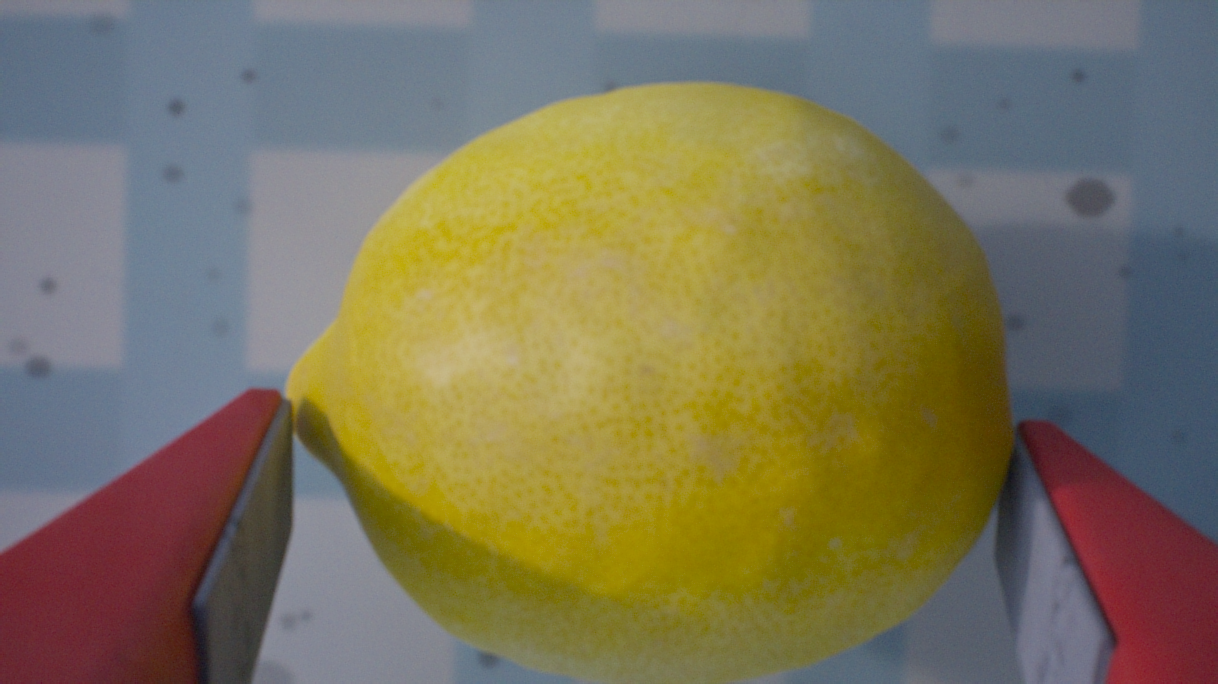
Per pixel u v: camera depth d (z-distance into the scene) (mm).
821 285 244
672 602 250
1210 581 228
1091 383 306
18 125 295
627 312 244
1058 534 242
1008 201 303
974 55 301
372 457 258
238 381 299
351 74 297
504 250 250
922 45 301
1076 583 230
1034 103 302
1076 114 303
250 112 296
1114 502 248
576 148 254
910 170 260
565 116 261
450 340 250
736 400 242
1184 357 306
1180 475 308
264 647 302
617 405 243
